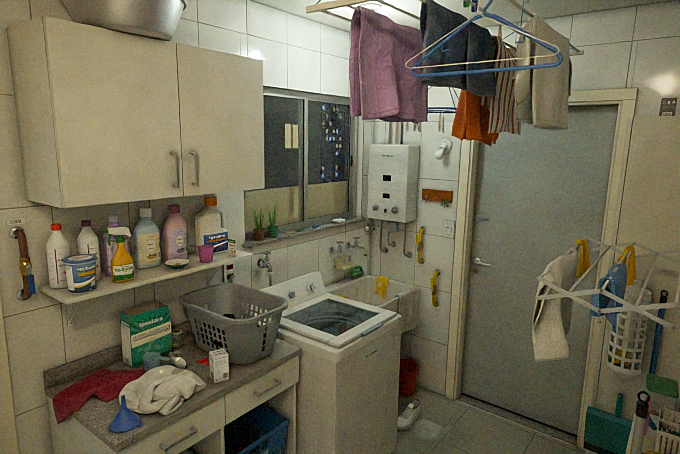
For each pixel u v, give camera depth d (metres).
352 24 1.461
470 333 3.348
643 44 2.420
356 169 3.458
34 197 1.669
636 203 2.014
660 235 1.977
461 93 1.957
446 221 3.221
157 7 1.593
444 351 3.382
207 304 2.338
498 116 1.868
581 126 2.733
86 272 1.706
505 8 2.482
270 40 2.563
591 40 2.557
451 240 3.227
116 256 1.825
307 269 3.067
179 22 2.116
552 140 2.839
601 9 2.484
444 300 3.325
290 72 2.713
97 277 1.858
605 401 2.199
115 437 1.556
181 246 2.160
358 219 3.429
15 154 1.676
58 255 1.736
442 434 2.989
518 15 2.617
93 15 1.537
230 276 2.509
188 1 2.140
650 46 2.403
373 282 3.493
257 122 2.143
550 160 2.861
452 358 3.335
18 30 1.550
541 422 3.117
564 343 1.445
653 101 2.425
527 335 3.096
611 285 1.311
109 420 1.647
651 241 2.000
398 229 3.352
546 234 2.934
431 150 3.228
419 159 3.295
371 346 2.411
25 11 1.649
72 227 1.860
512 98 1.947
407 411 3.094
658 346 1.992
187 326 2.337
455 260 3.216
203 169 1.940
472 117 1.875
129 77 1.646
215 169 1.989
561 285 1.438
